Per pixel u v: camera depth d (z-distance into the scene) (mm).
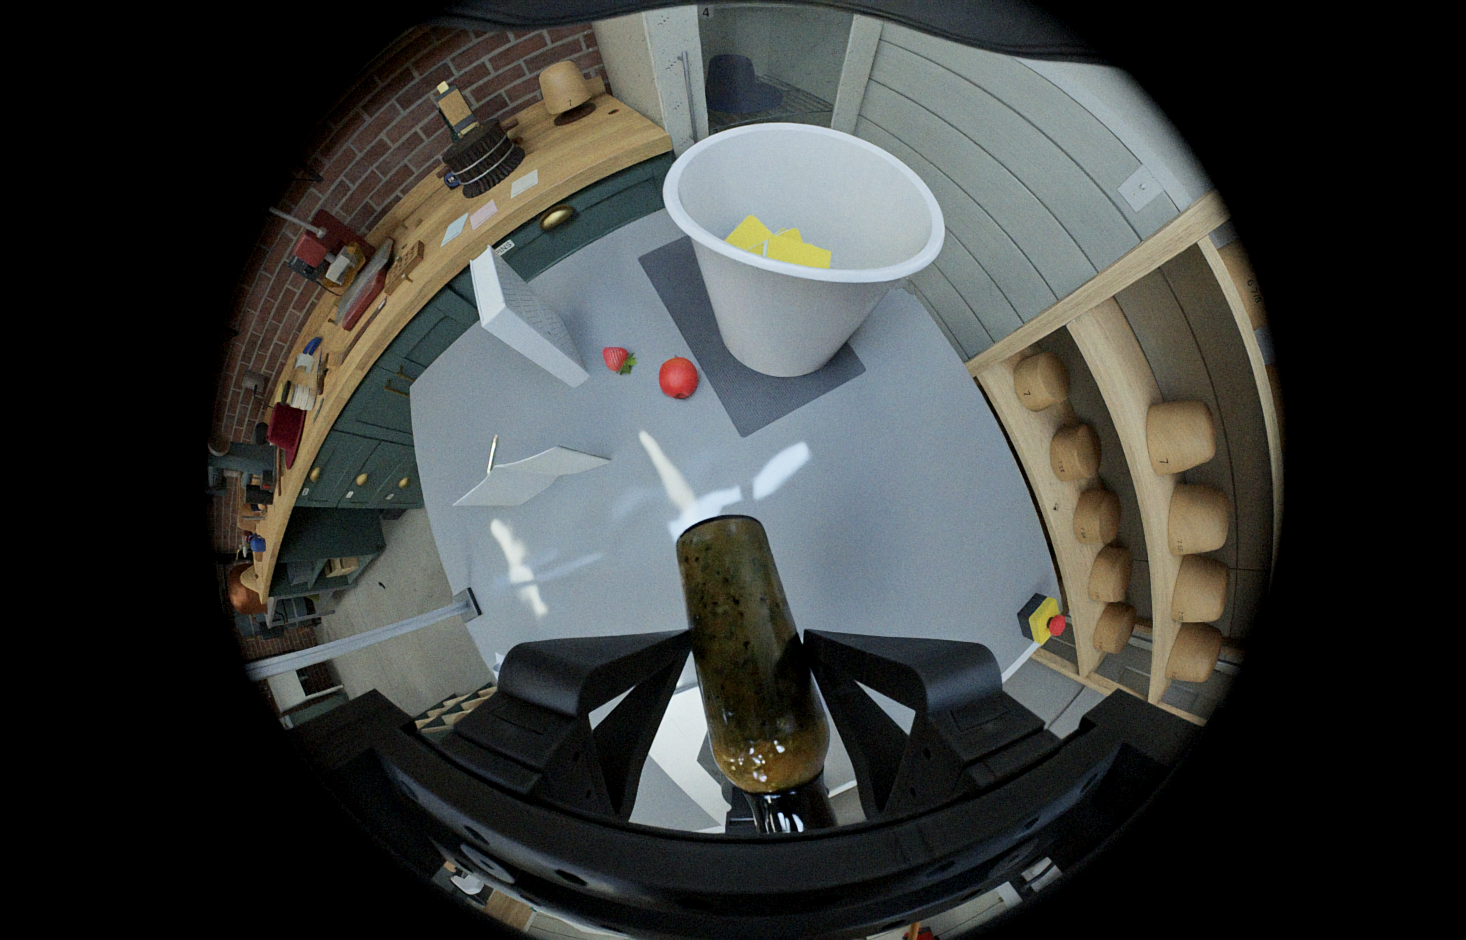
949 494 421
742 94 529
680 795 340
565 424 441
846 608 398
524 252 548
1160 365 270
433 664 1055
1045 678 661
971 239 614
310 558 569
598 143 447
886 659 51
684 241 489
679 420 440
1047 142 241
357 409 468
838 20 292
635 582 406
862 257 344
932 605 395
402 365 518
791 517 419
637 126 455
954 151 457
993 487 421
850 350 452
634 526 418
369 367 417
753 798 58
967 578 399
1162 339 243
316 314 375
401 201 400
